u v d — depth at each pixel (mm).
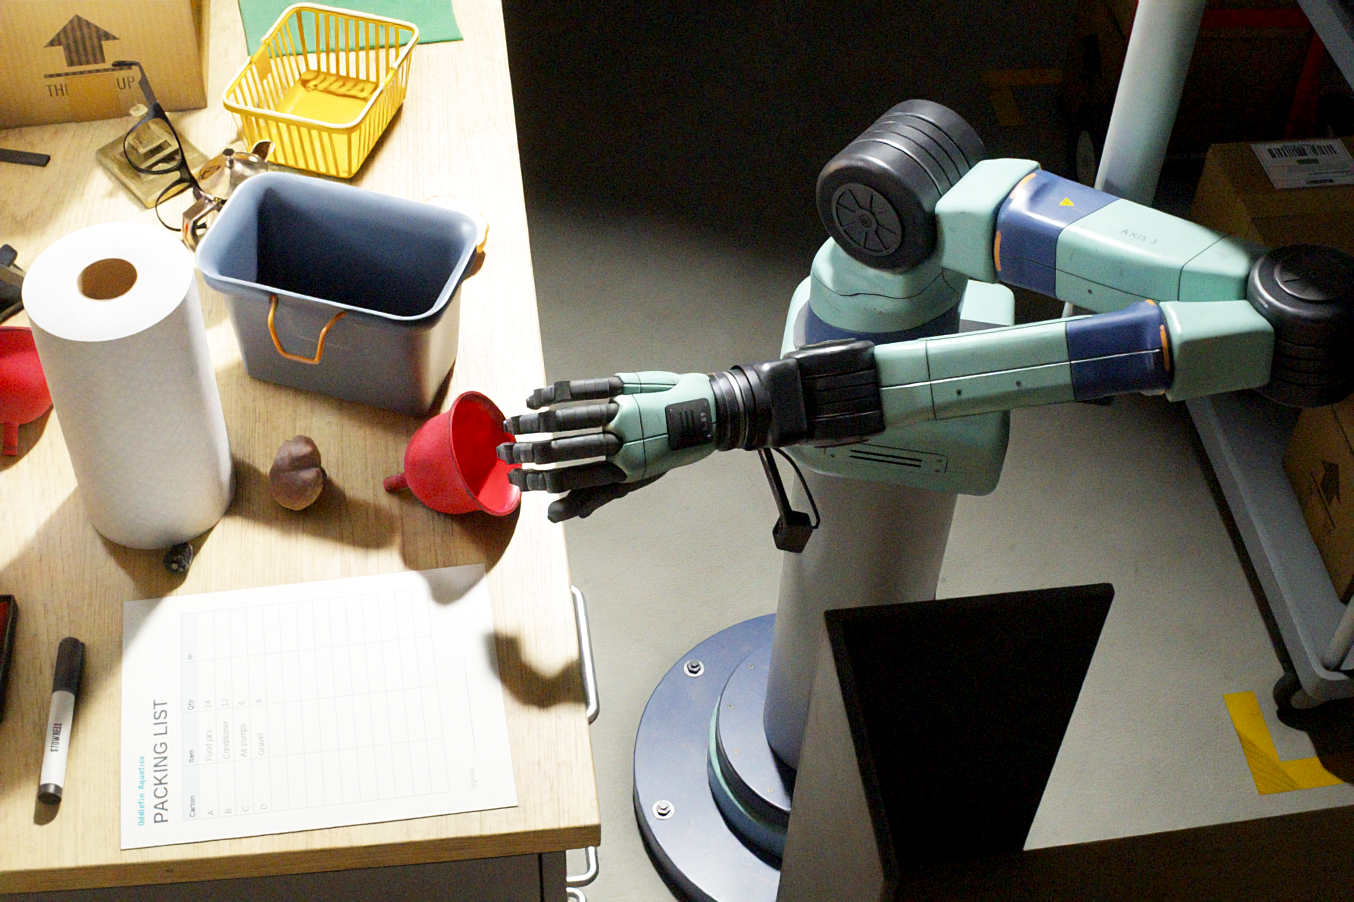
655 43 3385
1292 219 2536
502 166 1749
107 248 1320
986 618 221
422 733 1324
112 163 1719
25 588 1396
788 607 2019
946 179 1575
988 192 1536
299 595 1402
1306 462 2467
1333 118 3044
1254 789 2357
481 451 1479
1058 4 3526
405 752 1313
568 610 1404
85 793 1278
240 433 1512
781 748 2192
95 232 1332
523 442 1346
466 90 1825
